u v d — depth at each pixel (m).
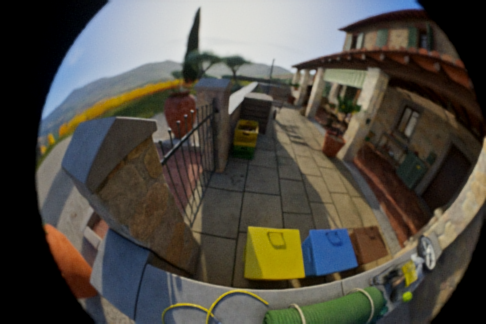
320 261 0.734
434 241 0.450
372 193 2.109
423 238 0.472
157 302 0.219
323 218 1.550
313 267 0.749
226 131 1.709
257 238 0.828
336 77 3.419
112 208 0.210
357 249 0.854
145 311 0.162
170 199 0.575
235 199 1.584
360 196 1.988
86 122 0.165
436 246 0.394
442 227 0.439
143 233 0.344
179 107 1.953
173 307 0.232
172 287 0.293
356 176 2.467
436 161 1.720
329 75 3.860
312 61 4.114
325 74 4.161
